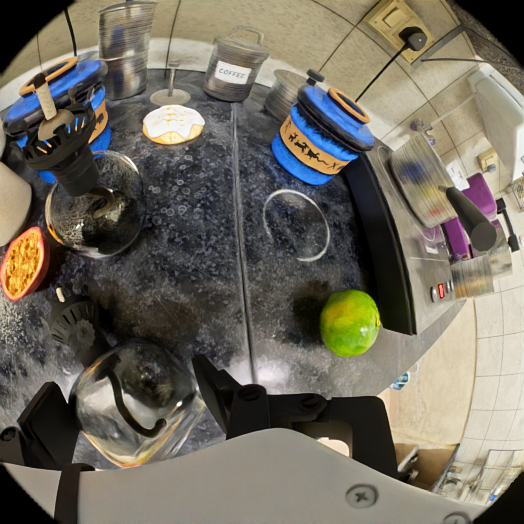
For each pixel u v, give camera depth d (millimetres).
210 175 174
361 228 252
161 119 148
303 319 175
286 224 195
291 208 204
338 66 221
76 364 86
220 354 138
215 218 165
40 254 73
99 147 115
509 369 379
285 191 207
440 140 358
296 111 156
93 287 109
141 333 118
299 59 214
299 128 163
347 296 146
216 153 184
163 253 139
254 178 194
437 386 915
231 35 121
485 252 374
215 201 169
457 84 141
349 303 140
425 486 480
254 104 240
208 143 183
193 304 140
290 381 154
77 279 103
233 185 182
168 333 126
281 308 169
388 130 380
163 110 152
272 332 160
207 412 120
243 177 189
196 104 193
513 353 386
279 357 156
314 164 191
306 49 190
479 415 465
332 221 227
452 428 636
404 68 178
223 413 58
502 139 137
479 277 232
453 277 296
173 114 154
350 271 218
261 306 162
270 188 200
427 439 799
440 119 255
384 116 334
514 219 434
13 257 57
